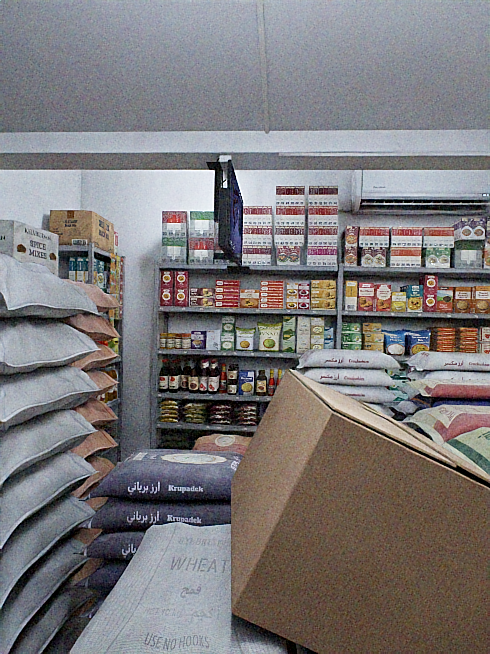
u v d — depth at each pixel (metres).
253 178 3.367
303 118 1.705
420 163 1.910
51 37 1.246
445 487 0.667
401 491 0.665
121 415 3.447
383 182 3.082
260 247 3.074
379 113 1.649
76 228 2.897
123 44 1.270
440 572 0.669
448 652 0.672
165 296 3.132
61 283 1.531
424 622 0.670
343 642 0.665
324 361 1.867
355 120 1.711
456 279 3.268
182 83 1.472
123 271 3.413
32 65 1.388
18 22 1.185
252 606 0.658
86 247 2.838
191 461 1.447
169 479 1.342
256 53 1.297
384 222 3.301
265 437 1.027
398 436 0.684
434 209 3.244
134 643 0.661
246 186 3.371
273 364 3.375
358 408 0.904
